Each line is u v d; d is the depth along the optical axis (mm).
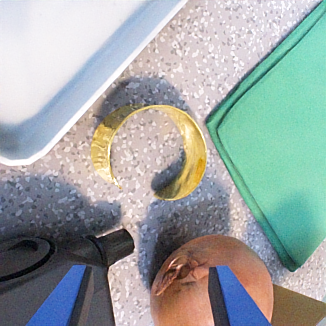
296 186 315
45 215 224
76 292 100
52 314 92
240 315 92
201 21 259
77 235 237
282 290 295
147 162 254
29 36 202
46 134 201
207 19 261
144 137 250
